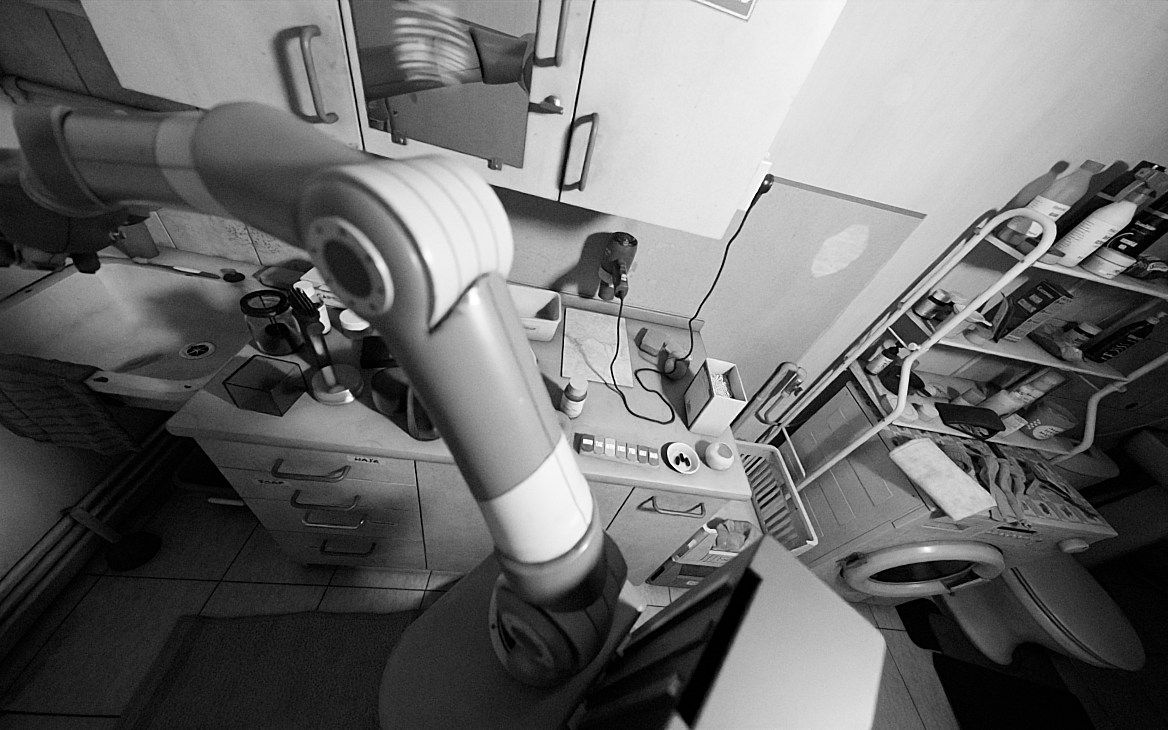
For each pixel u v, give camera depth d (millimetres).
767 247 1112
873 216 1051
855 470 1292
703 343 1273
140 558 1216
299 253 1125
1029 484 1199
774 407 1522
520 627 377
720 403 896
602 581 392
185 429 710
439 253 216
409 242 209
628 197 634
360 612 1260
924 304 1158
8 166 414
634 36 497
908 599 1617
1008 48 814
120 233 842
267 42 506
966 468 1133
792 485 1375
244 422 734
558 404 939
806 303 1249
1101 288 1200
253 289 1082
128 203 364
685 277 1181
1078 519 1140
